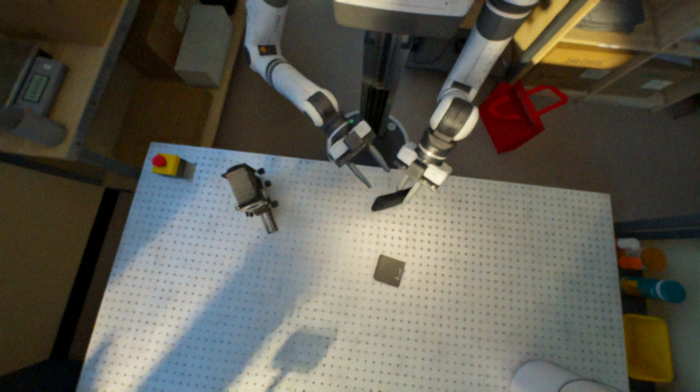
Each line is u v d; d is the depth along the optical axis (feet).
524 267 2.414
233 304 2.331
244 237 2.466
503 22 1.479
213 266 2.404
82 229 4.566
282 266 2.407
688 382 3.606
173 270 2.394
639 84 5.026
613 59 4.520
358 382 2.195
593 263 2.424
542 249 2.452
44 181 3.905
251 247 2.445
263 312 2.317
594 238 2.477
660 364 3.652
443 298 2.350
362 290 2.363
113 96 4.841
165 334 2.271
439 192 2.573
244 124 5.565
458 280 2.386
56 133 2.220
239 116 5.608
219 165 2.627
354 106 5.673
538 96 5.754
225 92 5.014
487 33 1.568
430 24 1.576
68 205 4.288
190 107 4.681
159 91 4.753
